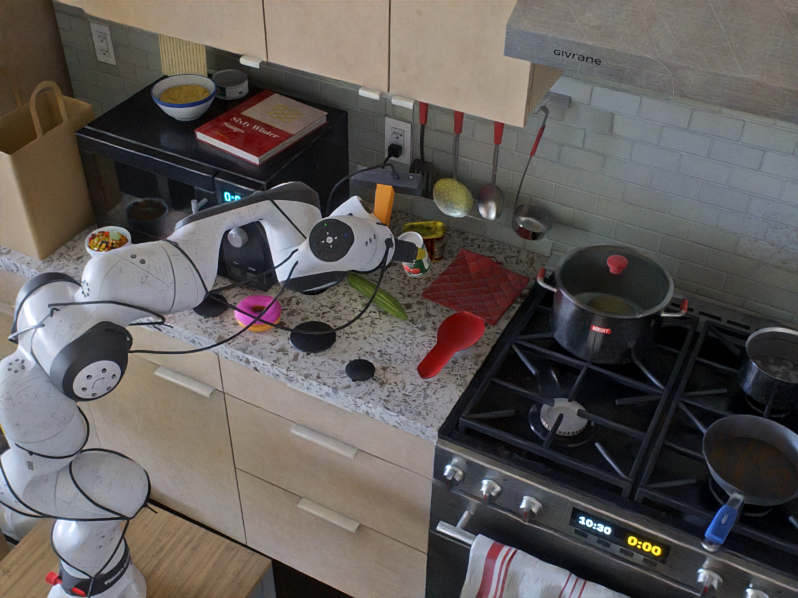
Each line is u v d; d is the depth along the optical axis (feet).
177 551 5.961
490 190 7.028
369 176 5.276
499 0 5.115
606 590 5.607
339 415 6.497
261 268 6.758
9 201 6.960
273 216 4.905
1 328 8.173
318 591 8.382
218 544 6.005
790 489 5.439
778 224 6.247
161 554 5.942
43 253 7.214
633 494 5.606
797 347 6.174
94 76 8.655
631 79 4.457
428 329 6.673
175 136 6.837
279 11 5.874
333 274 4.868
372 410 6.129
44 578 5.799
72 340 4.136
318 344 6.485
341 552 7.588
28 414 4.307
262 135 6.707
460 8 5.257
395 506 6.821
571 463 5.614
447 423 5.962
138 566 5.873
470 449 5.824
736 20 4.296
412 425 6.018
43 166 6.931
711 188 6.323
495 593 6.036
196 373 7.067
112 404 7.993
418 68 5.624
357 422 6.443
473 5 5.207
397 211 7.810
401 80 5.735
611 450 5.871
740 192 6.239
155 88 7.015
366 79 5.857
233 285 4.562
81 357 4.088
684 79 4.332
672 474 5.727
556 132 6.647
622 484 5.507
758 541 5.356
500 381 6.121
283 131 6.754
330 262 4.693
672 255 6.779
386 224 5.179
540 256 7.352
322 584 8.438
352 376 6.251
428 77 5.627
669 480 5.691
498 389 6.273
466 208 7.197
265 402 6.846
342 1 5.606
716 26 4.312
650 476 5.714
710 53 4.275
